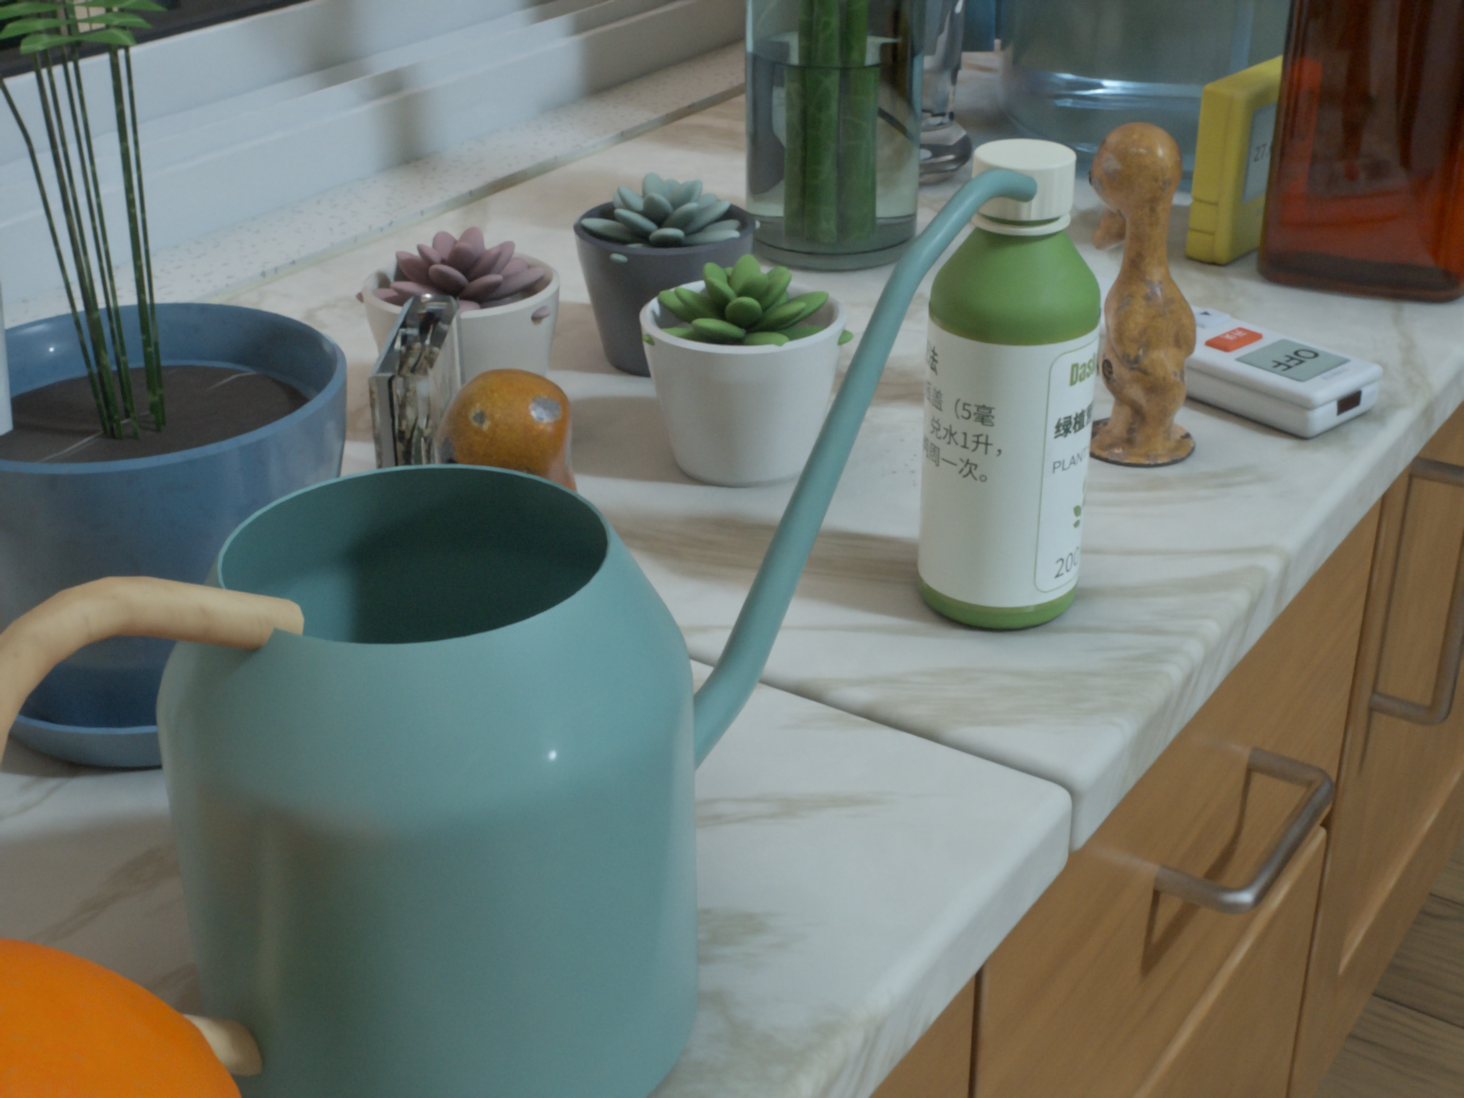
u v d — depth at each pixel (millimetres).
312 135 1027
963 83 1245
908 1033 495
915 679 609
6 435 572
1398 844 1179
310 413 547
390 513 466
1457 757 1277
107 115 970
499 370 508
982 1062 632
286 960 403
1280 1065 1026
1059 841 556
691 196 816
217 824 397
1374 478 760
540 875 395
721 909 509
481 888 391
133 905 513
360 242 983
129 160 534
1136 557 679
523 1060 414
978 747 579
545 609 485
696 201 817
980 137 1138
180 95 1004
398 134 1081
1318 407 756
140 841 538
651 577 669
